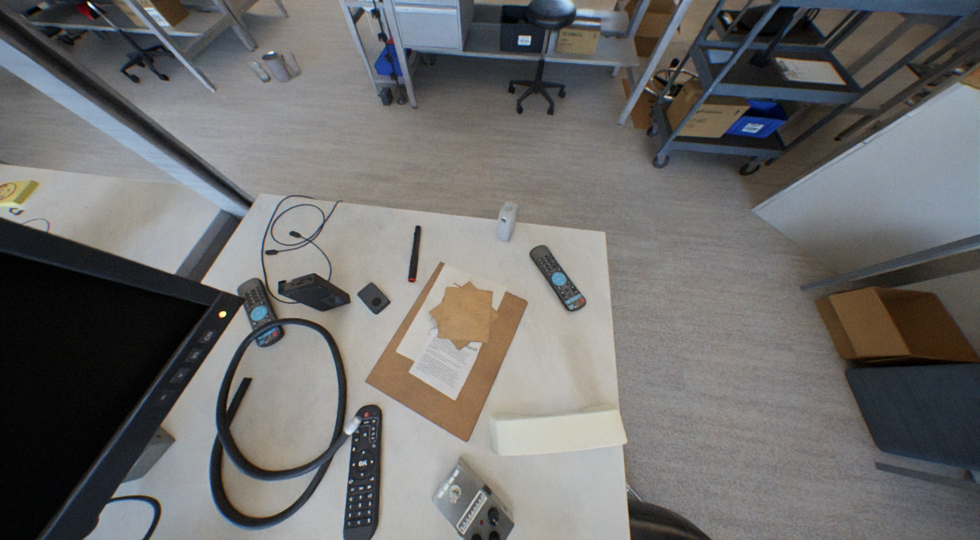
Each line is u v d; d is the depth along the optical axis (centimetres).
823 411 112.7
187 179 50.6
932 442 93.6
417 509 36.4
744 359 122.3
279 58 212.2
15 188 61.2
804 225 142.8
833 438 108.4
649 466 104.6
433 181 172.5
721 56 135.9
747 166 166.6
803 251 147.6
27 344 15.0
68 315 16.2
